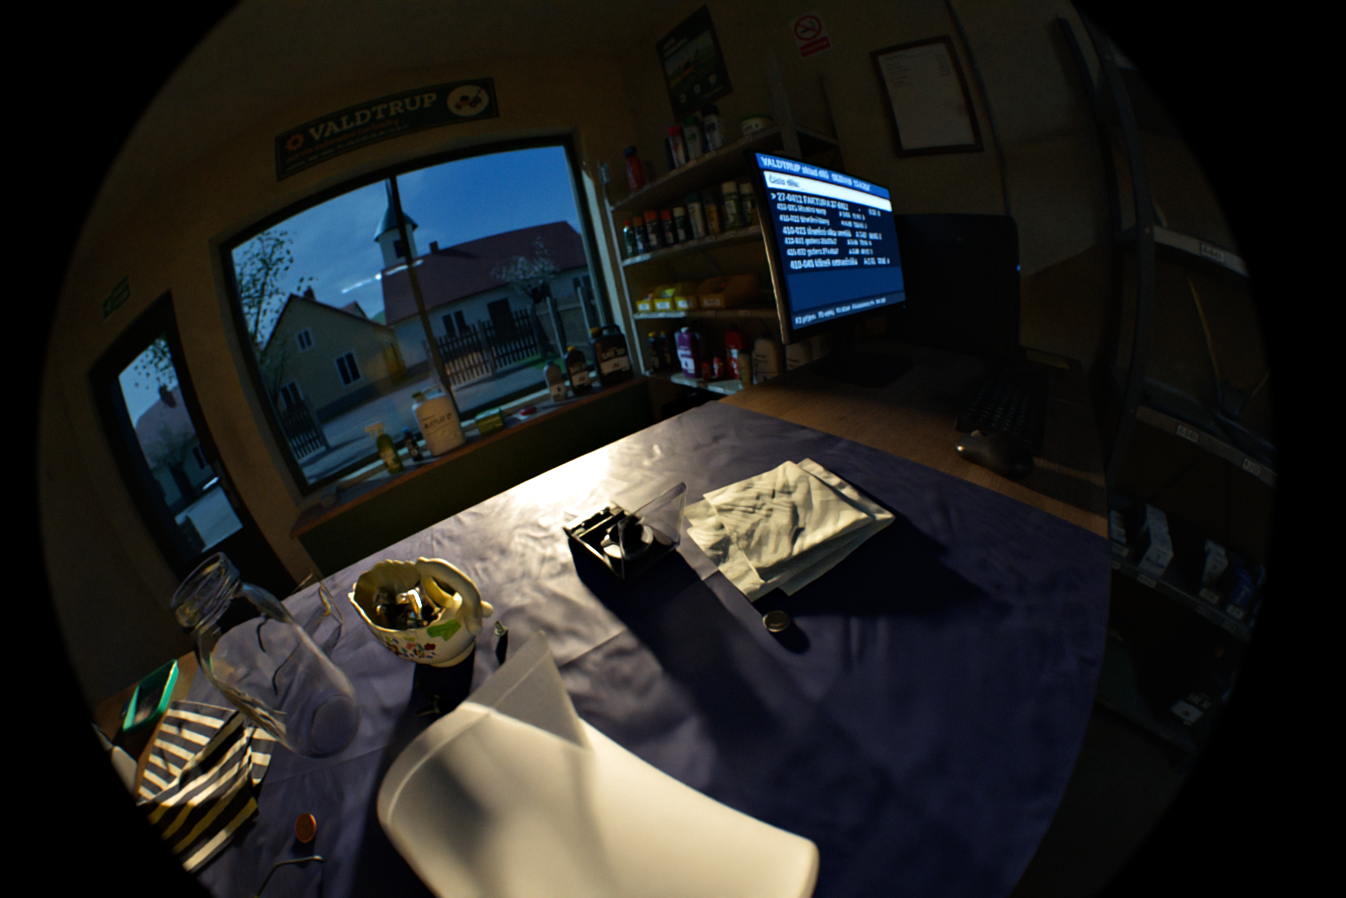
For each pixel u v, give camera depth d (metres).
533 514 0.449
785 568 0.285
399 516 1.458
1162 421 0.235
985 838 0.066
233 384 0.956
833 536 0.295
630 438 0.600
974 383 0.545
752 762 0.161
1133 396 0.292
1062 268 0.504
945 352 0.737
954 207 0.708
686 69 1.124
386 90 0.862
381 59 0.680
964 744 0.122
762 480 0.411
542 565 0.358
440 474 1.527
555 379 1.793
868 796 0.122
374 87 0.815
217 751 0.105
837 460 0.422
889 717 0.159
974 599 0.204
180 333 0.667
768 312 1.181
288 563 1.312
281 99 0.495
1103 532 0.182
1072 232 0.424
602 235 1.827
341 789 0.134
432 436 1.483
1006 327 0.574
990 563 0.225
